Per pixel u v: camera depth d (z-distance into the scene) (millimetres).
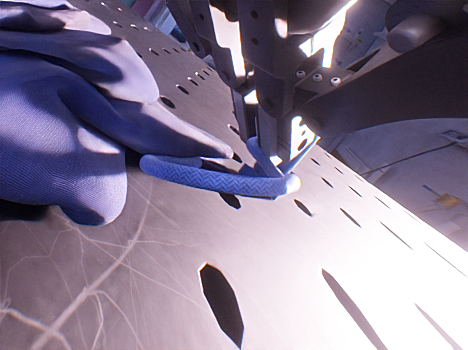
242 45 85
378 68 55
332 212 177
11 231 53
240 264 84
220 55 110
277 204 140
